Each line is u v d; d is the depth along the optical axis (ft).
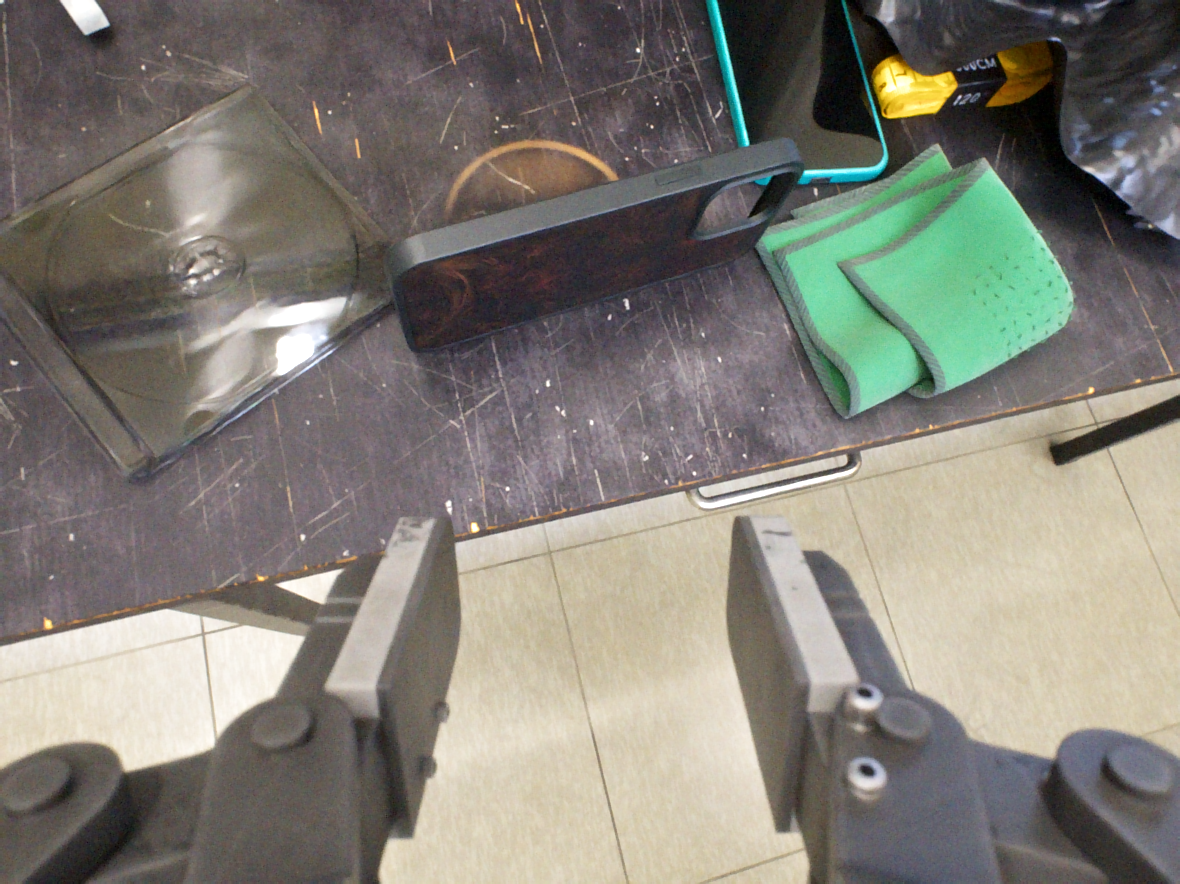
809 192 1.272
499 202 1.190
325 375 1.076
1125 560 3.886
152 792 0.234
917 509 3.813
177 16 1.207
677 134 1.270
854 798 0.213
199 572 0.982
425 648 0.309
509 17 1.292
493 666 3.341
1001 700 3.598
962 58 1.236
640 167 1.242
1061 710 3.622
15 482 0.983
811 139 1.268
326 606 0.318
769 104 1.277
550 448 1.090
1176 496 4.029
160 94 1.165
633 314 1.167
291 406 1.058
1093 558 3.865
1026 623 3.721
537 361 1.124
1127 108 1.221
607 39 1.306
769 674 0.298
